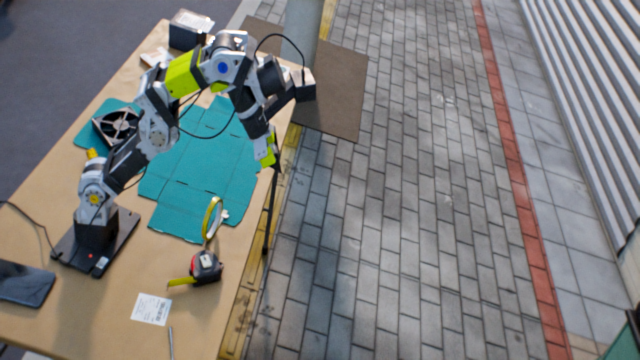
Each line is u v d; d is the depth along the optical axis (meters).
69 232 1.179
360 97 3.441
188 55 1.027
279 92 1.057
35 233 1.167
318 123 3.116
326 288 2.270
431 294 2.389
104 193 1.101
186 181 1.392
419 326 2.245
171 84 0.995
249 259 2.280
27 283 1.067
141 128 1.041
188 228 1.280
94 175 1.089
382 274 2.403
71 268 1.128
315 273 2.312
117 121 1.453
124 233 1.214
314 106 3.234
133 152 1.060
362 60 3.812
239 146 1.547
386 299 2.304
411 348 2.155
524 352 2.284
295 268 2.302
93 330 1.041
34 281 1.074
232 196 1.394
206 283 1.185
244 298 2.128
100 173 1.094
